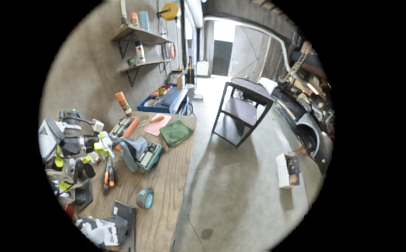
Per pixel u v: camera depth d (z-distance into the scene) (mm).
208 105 2249
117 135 362
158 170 285
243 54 3368
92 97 269
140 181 244
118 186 209
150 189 219
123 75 472
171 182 252
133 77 591
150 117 538
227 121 1460
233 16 1469
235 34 2516
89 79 210
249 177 831
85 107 233
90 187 149
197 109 2108
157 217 151
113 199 161
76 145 77
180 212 620
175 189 233
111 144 181
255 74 4072
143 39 428
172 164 306
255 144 1225
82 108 213
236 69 4430
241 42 2793
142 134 426
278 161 791
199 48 3864
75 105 163
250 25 1422
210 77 5364
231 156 1133
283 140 1139
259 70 3692
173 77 1571
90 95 251
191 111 1993
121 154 326
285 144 1046
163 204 190
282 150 971
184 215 591
